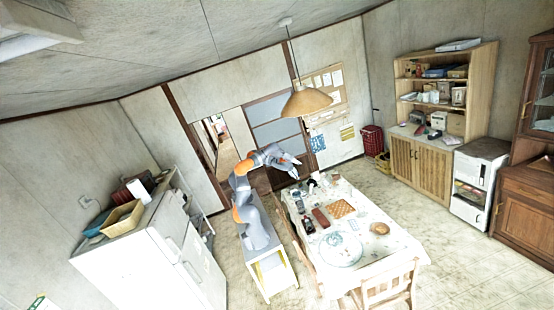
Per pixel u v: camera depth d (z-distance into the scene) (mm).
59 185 1607
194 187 3546
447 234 2175
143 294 1642
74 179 1753
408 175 2811
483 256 1895
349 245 1499
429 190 2544
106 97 2316
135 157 2757
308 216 2066
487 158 1753
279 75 3186
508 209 1789
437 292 1766
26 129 1525
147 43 847
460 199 2282
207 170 3486
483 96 1900
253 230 1874
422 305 1720
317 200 2237
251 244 1930
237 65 3014
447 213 2388
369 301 1497
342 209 1998
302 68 3220
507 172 1664
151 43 867
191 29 870
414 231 2320
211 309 1860
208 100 3101
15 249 1208
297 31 2494
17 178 1352
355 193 2081
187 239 1889
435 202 2571
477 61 1755
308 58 3186
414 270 1322
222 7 736
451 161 2110
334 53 3241
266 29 1546
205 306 1834
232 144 7426
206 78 2990
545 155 1604
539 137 1481
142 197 1778
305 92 1506
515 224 1780
